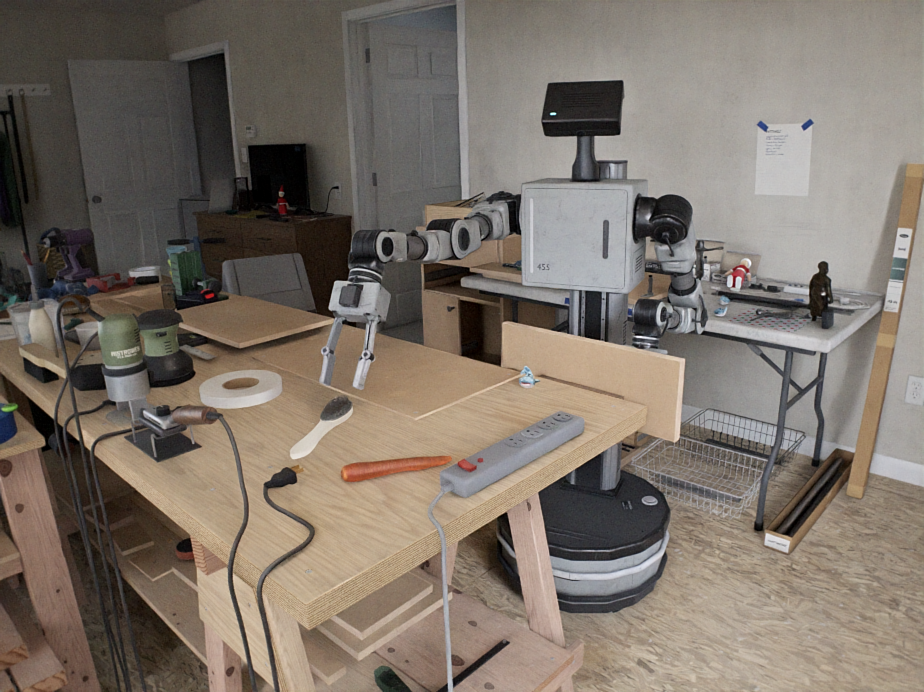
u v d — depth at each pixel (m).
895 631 1.855
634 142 3.159
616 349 1.337
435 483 1.036
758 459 2.884
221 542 0.900
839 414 2.793
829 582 2.087
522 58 3.471
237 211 5.014
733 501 2.583
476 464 1.024
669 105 3.001
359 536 0.903
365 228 4.681
